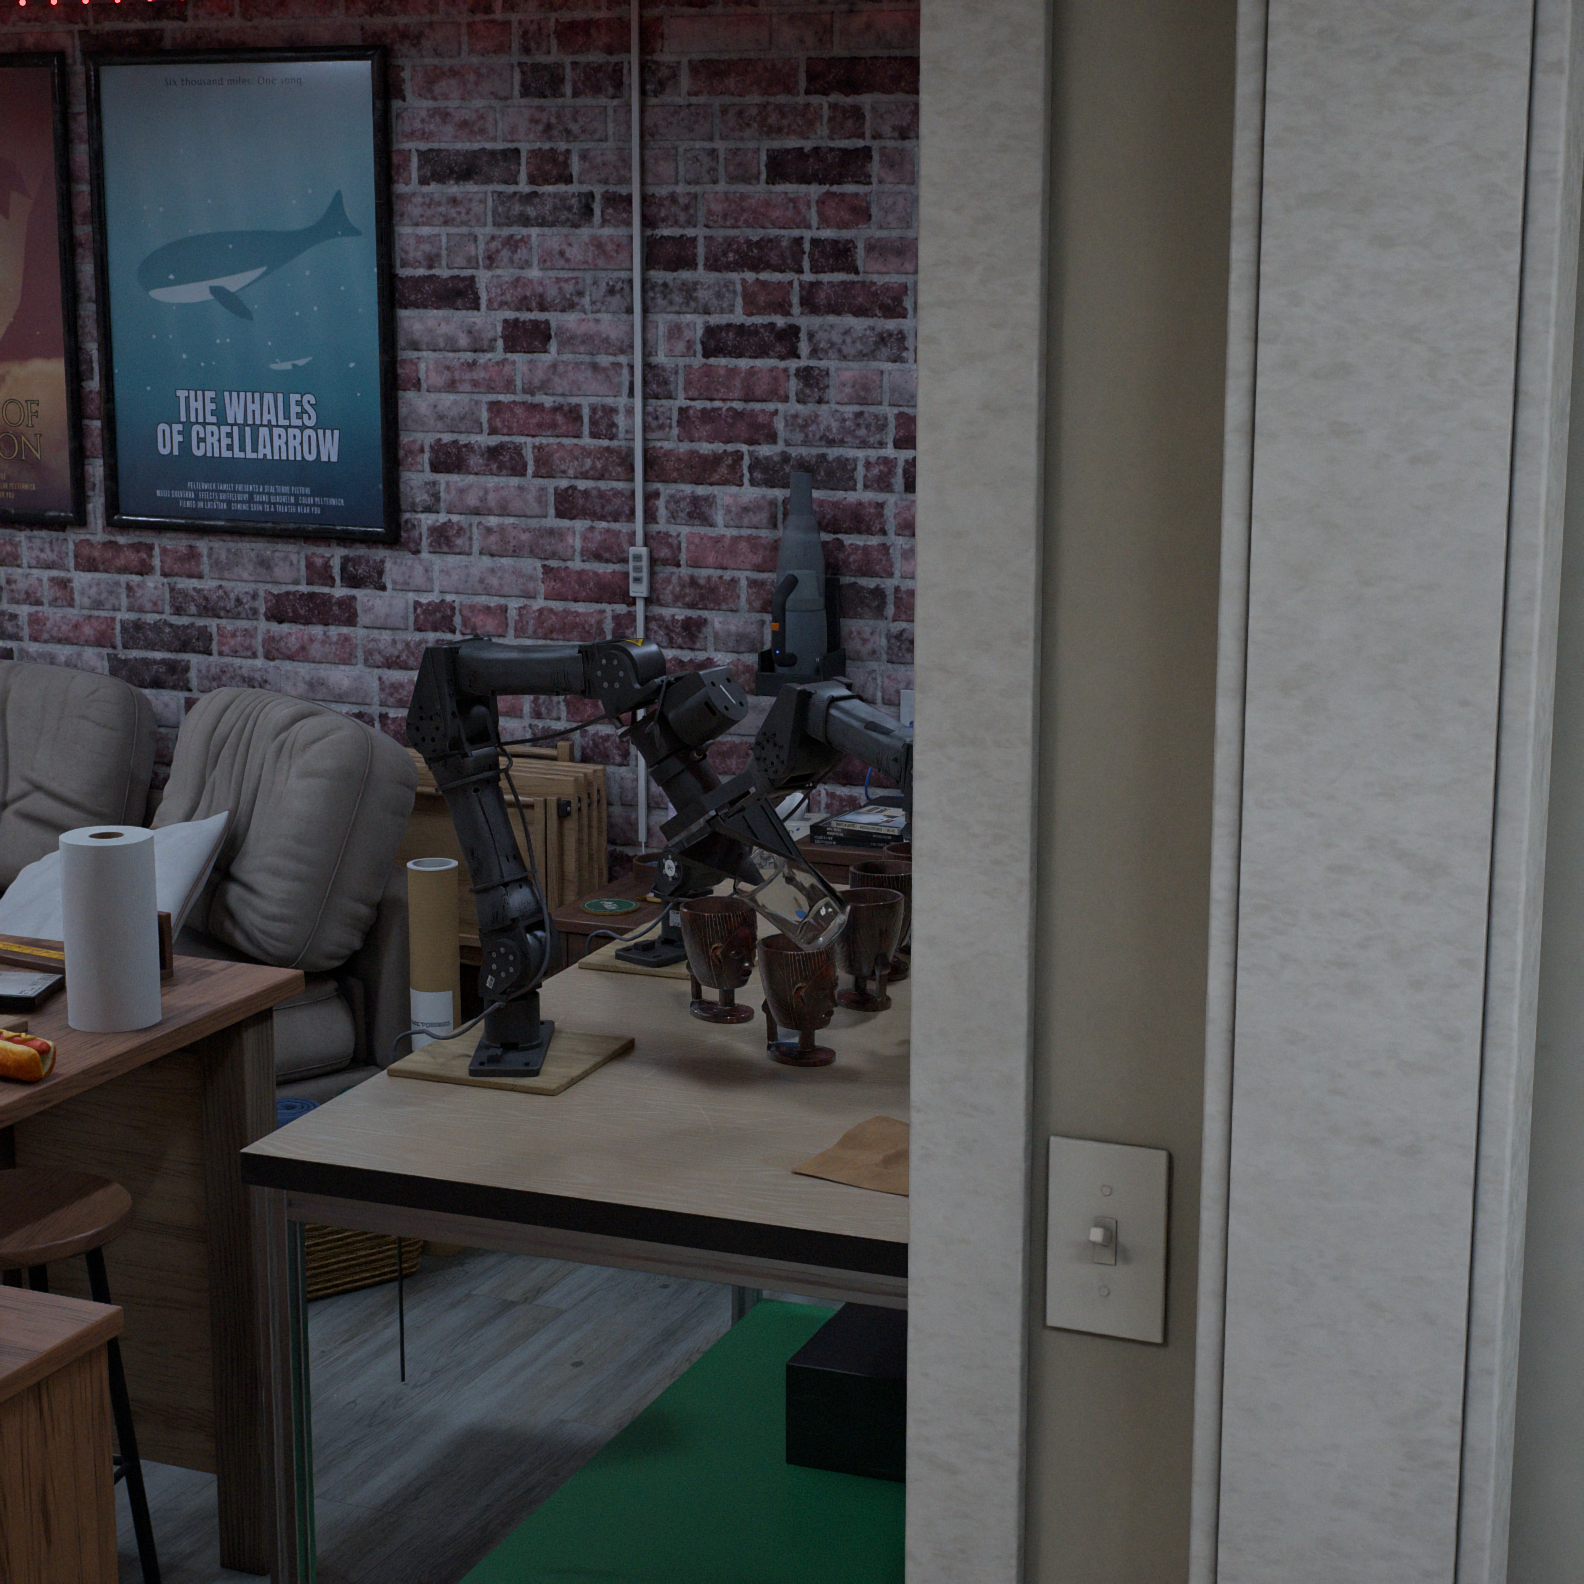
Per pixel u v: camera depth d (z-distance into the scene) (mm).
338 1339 4563
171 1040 3449
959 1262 1645
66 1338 2508
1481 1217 1419
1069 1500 1665
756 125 4957
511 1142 2881
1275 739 1411
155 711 5673
